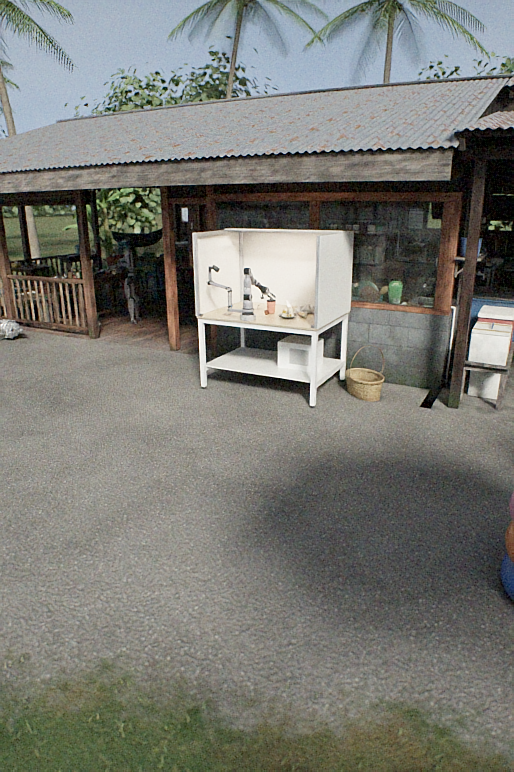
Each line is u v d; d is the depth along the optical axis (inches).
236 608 94.48
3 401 194.72
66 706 74.91
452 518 121.06
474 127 153.06
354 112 222.34
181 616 92.57
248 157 175.69
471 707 74.36
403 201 189.15
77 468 145.07
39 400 195.60
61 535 115.42
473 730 70.85
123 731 71.31
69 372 228.07
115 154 216.07
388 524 119.18
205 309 202.66
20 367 235.61
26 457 151.31
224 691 77.78
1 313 323.84
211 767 66.53
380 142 161.86
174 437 164.33
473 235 166.05
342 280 192.20
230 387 208.45
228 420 176.98
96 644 86.26
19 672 80.45
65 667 81.63
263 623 90.98
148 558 108.05
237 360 211.56
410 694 76.83
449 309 192.73
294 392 202.64
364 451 154.45
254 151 176.29
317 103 266.02
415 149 151.09
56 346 270.10
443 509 124.72
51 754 67.77
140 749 68.81
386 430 168.54
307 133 195.41
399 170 154.95
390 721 72.65
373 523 119.64
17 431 168.77
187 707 75.12
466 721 72.23
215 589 99.26
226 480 138.78
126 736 70.60
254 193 214.52
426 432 166.83
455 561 106.31
